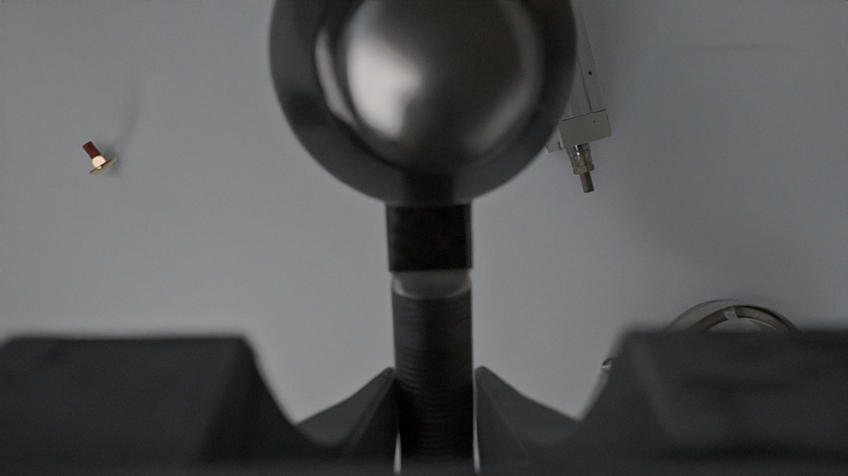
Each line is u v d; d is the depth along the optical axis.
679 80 0.458
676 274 0.463
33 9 0.413
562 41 0.101
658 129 0.457
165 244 0.427
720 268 0.466
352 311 0.441
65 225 0.420
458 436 0.140
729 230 0.466
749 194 0.466
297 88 0.101
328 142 0.103
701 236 0.464
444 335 0.132
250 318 0.434
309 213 0.435
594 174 0.454
